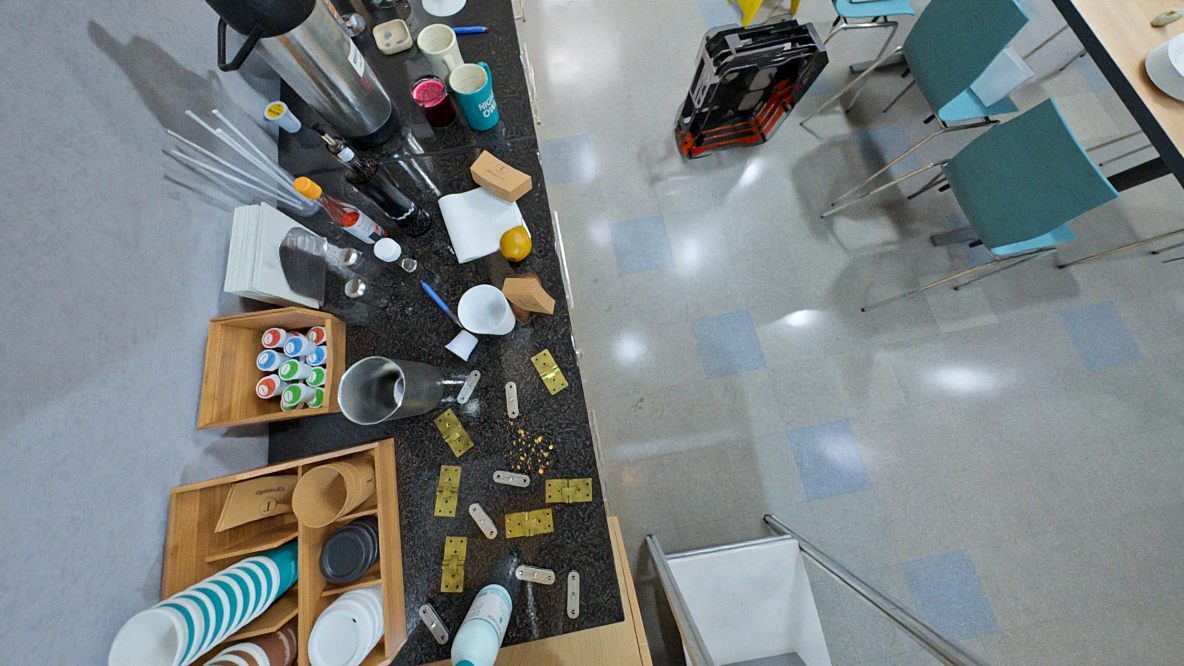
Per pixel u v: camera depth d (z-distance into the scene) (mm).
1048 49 1892
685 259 1621
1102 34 982
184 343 488
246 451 546
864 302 1559
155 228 479
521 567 525
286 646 446
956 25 1089
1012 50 1173
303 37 508
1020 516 1342
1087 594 1277
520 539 541
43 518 339
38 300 361
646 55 1920
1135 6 1006
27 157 372
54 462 352
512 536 540
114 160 447
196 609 365
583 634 694
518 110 740
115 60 469
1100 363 1479
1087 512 1342
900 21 1954
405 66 773
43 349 358
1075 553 1309
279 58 522
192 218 530
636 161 1754
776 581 1101
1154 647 1235
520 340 618
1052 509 1347
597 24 1979
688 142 1738
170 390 461
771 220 1664
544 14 2003
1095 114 1786
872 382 1473
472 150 717
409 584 528
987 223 1074
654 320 1552
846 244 1629
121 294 429
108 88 455
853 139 1769
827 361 1497
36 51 394
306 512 478
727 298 1572
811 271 1598
